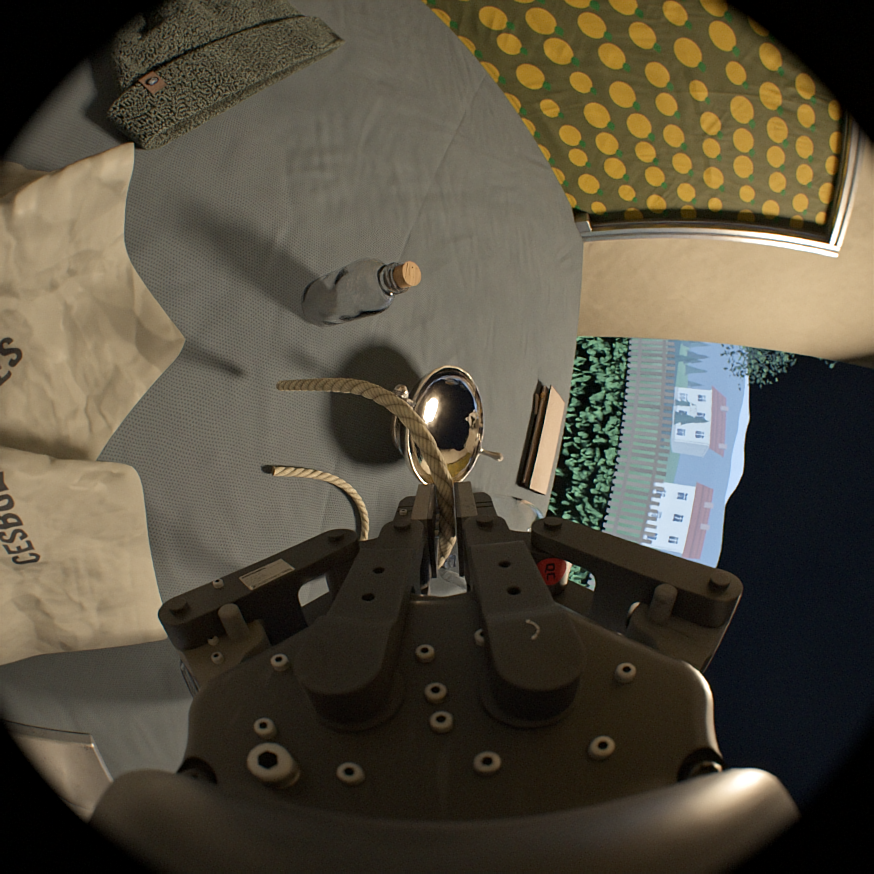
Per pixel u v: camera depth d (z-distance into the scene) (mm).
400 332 311
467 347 397
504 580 57
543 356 578
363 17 157
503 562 64
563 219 636
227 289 180
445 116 303
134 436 145
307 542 86
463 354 392
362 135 227
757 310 731
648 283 904
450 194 336
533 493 611
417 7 198
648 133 378
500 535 85
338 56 168
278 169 181
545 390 568
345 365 269
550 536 81
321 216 222
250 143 154
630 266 865
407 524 92
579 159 525
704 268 712
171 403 164
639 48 194
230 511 203
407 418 131
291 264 214
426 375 284
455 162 334
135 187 103
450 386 337
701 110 256
